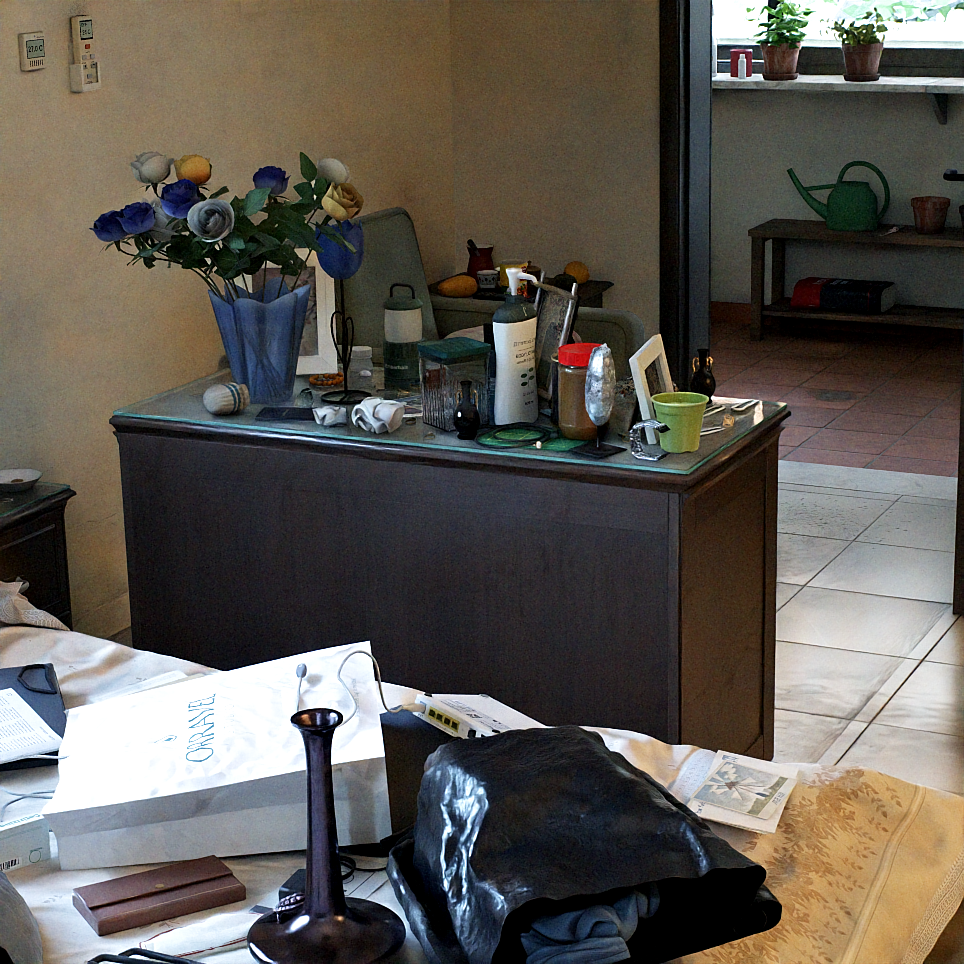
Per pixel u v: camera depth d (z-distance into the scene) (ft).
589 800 8.154
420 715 9.990
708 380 12.685
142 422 12.828
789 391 24.130
